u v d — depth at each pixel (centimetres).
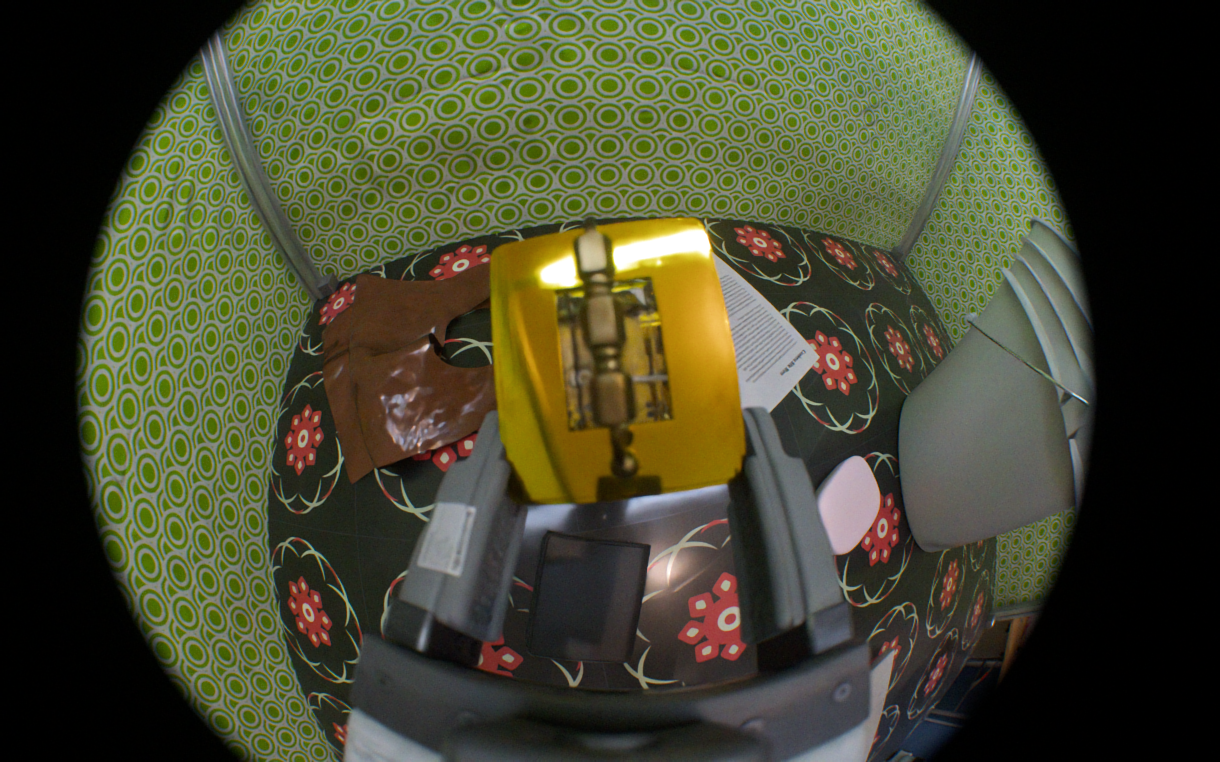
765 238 41.7
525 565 22.2
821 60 12.9
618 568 20.2
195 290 10.3
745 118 26.7
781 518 5.9
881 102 13.7
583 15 14.2
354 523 22.8
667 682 16.4
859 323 33.8
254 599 11.8
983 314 9.8
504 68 19.8
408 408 24.8
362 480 25.0
